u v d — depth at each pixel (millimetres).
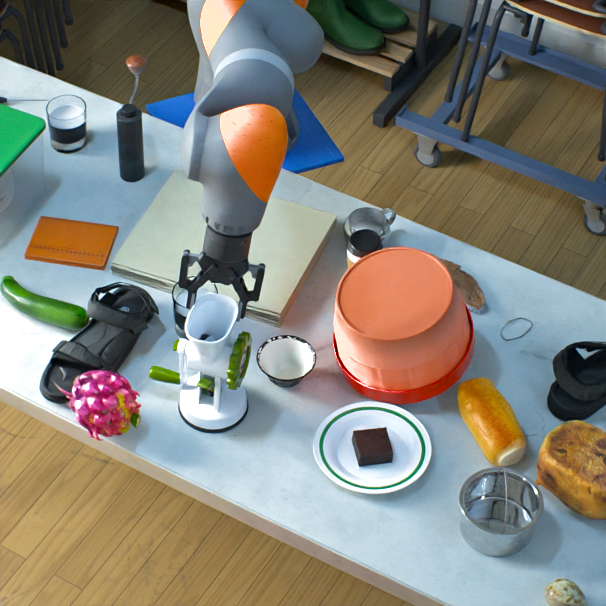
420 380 2775
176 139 3314
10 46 4741
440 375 2787
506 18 4743
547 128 4532
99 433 2726
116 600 3405
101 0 4910
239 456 2743
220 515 3570
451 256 3094
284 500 2680
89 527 3537
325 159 3458
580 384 2778
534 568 2593
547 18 3921
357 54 4542
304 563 3486
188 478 2707
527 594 2557
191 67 4683
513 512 2671
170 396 2832
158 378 2793
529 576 2582
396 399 2803
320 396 2841
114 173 3237
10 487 3607
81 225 3113
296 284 2984
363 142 4466
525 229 4238
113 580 3440
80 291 3005
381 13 4611
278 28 2806
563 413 2797
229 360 2669
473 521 2569
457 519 2660
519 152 4455
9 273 3034
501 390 2860
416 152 4377
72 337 2924
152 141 3308
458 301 2770
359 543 2623
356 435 2739
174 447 2753
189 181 3176
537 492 2613
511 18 4733
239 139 2488
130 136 3134
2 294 2972
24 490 3602
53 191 3196
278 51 2709
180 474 2713
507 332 2959
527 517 2664
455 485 2710
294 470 2725
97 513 3564
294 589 3438
